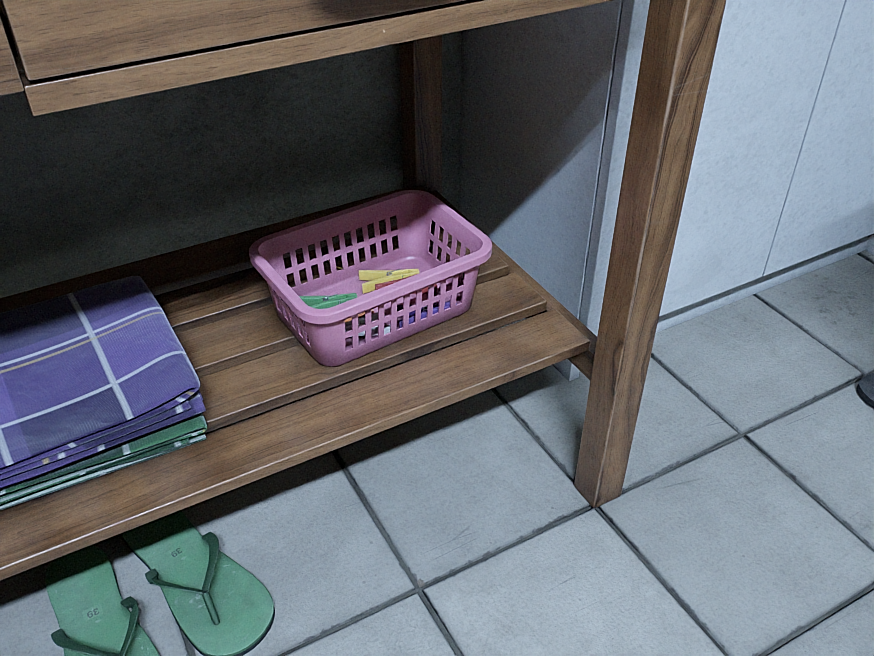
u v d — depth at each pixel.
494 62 1.137
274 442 0.829
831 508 1.050
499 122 1.174
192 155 1.094
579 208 1.068
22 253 1.056
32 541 0.737
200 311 0.990
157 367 0.828
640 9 0.877
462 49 1.201
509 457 1.115
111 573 0.959
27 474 0.752
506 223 1.246
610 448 0.982
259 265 0.907
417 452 1.122
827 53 1.066
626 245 0.820
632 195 0.788
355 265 1.029
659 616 0.933
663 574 0.975
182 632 0.923
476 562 0.994
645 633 0.917
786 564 0.986
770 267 1.286
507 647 0.904
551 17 0.996
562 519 1.042
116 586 0.946
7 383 0.828
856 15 1.052
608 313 0.884
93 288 0.939
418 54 1.097
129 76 0.491
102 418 0.784
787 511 1.046
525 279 1.066
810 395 1.207
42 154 1.000
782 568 0.982
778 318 1.344
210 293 1.018
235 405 0.869
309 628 0.921
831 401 1.197
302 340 0.928
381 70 1.160
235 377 0.902
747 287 1.371
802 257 1.316
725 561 0.989
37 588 0.960
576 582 0.967
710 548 1.003
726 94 1.016
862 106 1.168
